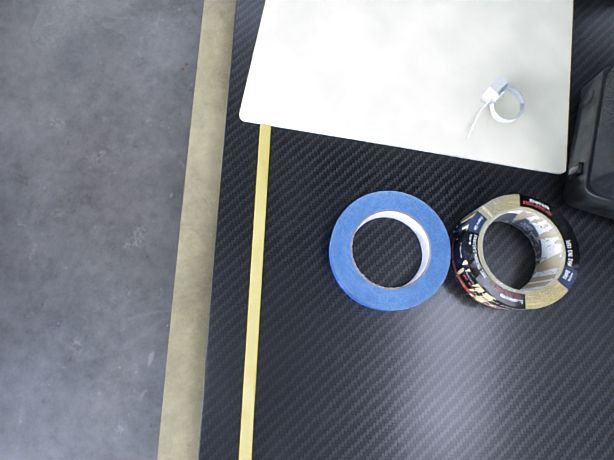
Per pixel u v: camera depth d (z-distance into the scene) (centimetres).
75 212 150.7
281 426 40.6
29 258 147.3
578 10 50.3
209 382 41.5
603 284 43.3
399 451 40.1
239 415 40.9
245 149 46.7
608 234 44.5
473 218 40.1
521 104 46.6
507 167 46.1
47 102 160.1
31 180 153.4
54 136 157.1
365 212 42.5
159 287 144.9
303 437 40.4
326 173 46.1
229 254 44.3
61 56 164.3
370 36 49.2
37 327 142.2
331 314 42.9
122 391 137.7
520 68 48.2
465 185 45.7
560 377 41.4
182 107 159.2
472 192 45.5
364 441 40.3
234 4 62.3
